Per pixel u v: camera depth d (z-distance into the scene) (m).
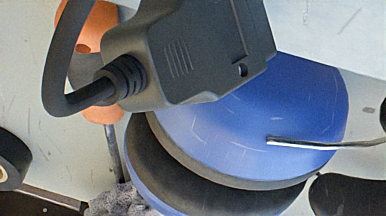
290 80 0.458
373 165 0.585
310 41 0.370
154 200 0.503
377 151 0.572
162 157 0.496
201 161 0.455
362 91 0.528
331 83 0.473
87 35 0.486
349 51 0.370
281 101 0.451
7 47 0.565
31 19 0.537
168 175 0.493
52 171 0.680
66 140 0.639
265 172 0.458
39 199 2.130
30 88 0.596
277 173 0.461
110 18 0.493
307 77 0.464
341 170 0.597
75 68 0.509
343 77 0.521
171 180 0.493
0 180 0.664
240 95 0.445
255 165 0.454
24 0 0.524
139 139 0.498
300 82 0.460
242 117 0.444
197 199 0.494
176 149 0.458
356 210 0.568
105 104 0.546
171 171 0.494
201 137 0.446
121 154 0.639
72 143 0.641
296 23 0.363
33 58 0.568
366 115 0.545
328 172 0.602
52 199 2.124
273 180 0.467
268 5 0.358
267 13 0.362
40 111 0.616
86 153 0.648
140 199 0.633
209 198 0.496
